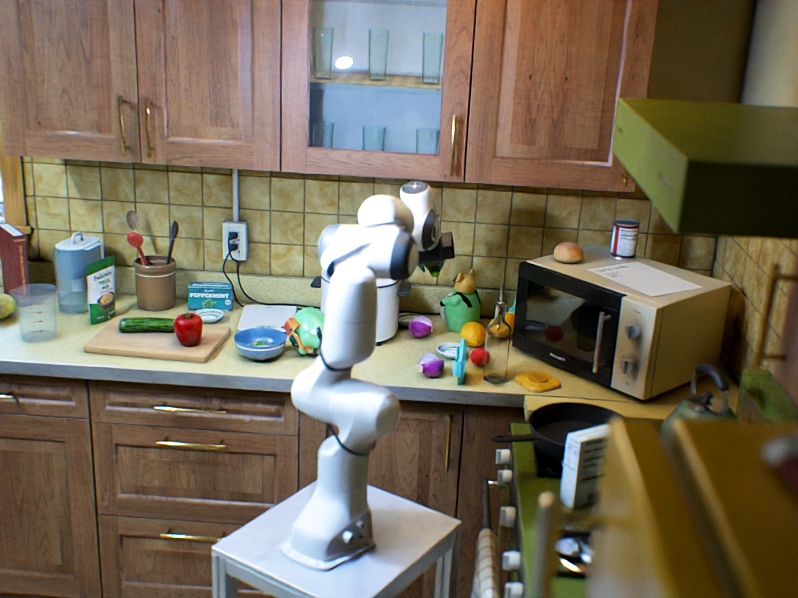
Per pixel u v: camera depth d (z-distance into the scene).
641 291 2.686
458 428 2.782
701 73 2.984
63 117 2.793
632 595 0.820
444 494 2.856
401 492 2.862
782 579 0.732
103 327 3.006
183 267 3.278
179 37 2.702
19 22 2.713
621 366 2.664
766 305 1.491
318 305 3.276
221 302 3.178
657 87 3.005
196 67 2.727
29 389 2.812
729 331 2.959
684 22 2.937
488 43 2.665
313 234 3.217
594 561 1.014
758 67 2.836
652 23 2.627
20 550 2.996
